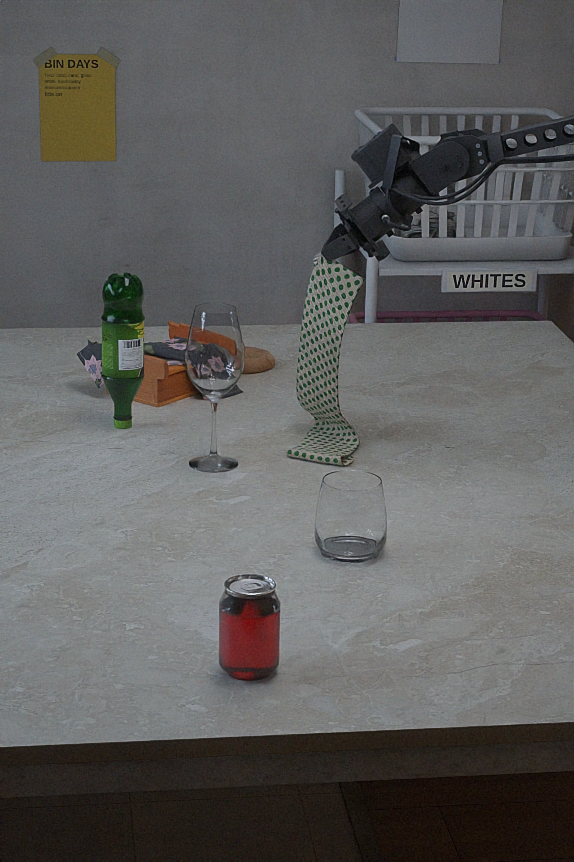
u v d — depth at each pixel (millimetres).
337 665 1947
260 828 3157
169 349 2854
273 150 3667
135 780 1802
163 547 2256
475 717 1838
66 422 2720
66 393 2859
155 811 3205
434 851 3097
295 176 3690
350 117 3666
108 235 3679
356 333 3234
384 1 3602
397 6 3608
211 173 3666
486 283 3355
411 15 3616
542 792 3295
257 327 3260
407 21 3619
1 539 2271
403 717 1835
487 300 3827
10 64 3547
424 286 3799
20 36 3533
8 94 3565
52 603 2087
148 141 3629
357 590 2140
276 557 2232
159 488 2457
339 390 2903
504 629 2043
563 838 3145
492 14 3636
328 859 3066
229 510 2383
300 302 3775
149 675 1915
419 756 1834
